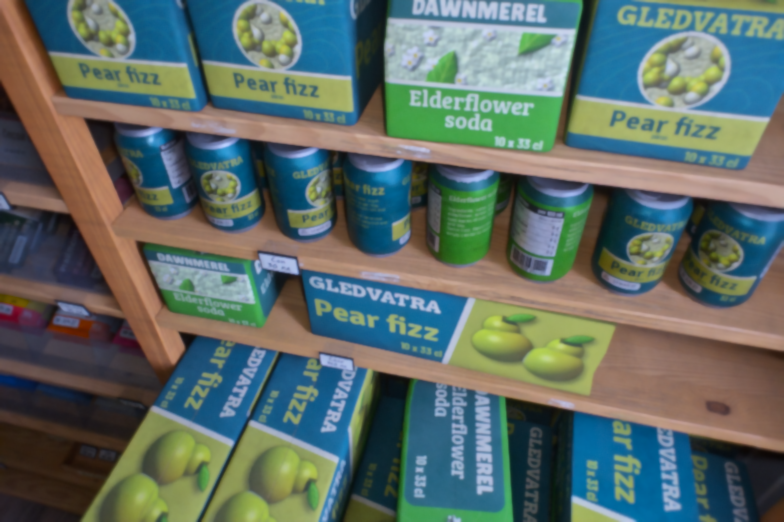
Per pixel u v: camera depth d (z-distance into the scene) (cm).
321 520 65.6
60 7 45.0
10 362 98.3
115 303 75.8
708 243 49.3
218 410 74.8
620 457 68.9
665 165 43.1
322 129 47.5
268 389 77.0
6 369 97.5
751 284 49.9
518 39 38.5
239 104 48.7
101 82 49.2
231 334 72.1
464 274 56.7
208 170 55.0
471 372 67.3
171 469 69.1
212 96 48.9
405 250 59.3
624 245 49.9
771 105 38.4
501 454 70.0
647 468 68.0
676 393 64.9
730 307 52.3
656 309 53.1
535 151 44.4
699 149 41.8
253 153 57.4
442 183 50.5
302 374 78.6
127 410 111.4
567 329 58.3
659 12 36.4
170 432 72.5
